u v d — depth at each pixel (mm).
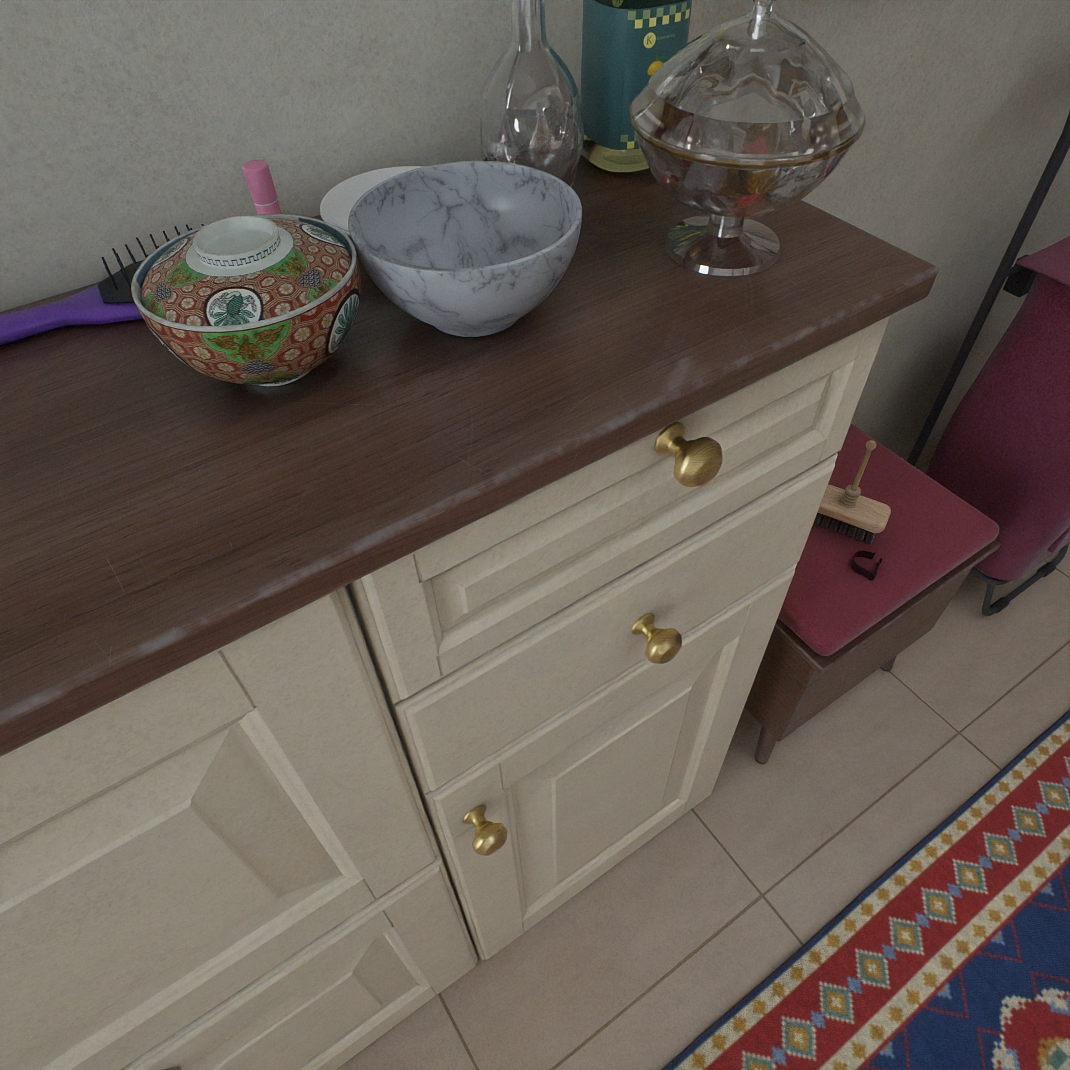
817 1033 999
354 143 561
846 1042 992
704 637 713
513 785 696
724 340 448
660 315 467
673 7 515
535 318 468
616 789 862
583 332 457
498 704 557
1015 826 1169
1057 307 1059
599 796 843
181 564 344
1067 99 1089
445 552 408
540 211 469
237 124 509
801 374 505
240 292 367
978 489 1282
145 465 389
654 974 1055
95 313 465
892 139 919
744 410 492
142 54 457
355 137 558
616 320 465
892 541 1041
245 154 524
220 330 359
